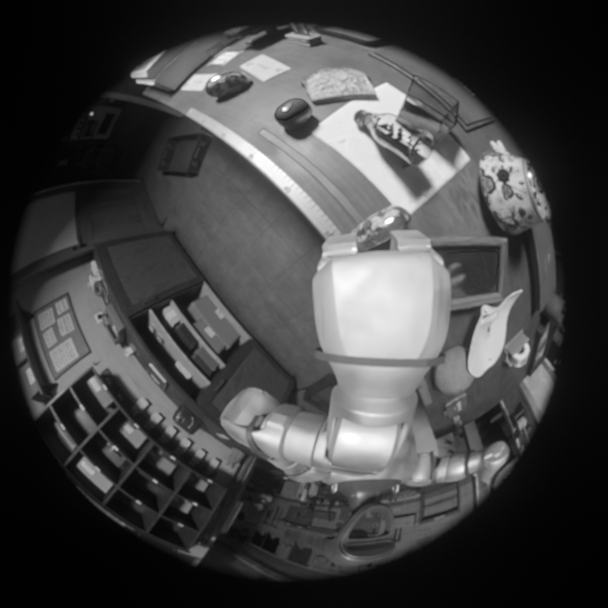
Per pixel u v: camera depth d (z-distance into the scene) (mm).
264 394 194
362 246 190
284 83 128
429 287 66
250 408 169
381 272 78
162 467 526
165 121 880
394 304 74
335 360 86
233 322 1482
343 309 87
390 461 58
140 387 825
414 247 93
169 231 1328
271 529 1388
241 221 1202
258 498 2272
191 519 317
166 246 1236
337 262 92
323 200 221
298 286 1273
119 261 803
